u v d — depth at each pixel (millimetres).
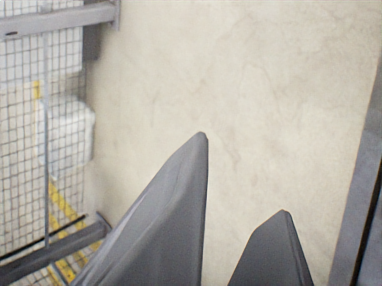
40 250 2205
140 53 1946
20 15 1810
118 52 2070
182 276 81
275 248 125
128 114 2082
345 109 1269
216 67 1620
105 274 102
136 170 2100
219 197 1706
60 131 2182
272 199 1514
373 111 1209
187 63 1731
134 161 2101
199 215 98
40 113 2344
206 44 1640
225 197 1682
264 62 1456
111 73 2139
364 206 1268
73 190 2619
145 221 108
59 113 2220
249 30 1483
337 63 1267
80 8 1945
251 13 1467
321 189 1366
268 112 1474
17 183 3283
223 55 1586
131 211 118
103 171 2329
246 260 131
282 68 1408
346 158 1288
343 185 1308
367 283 1296
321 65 1305
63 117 2197
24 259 2151
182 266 83
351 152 1274
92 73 2269
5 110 3250
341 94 1271
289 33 1370
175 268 81
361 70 1217
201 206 101
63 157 2248
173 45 1777
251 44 1486
